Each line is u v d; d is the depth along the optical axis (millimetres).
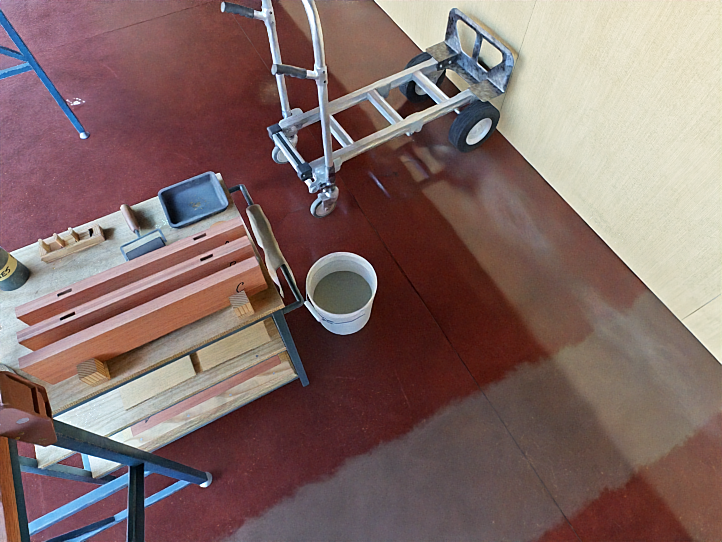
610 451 1572
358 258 1706
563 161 2014
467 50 2292
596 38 1619
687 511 1479
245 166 2245
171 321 1011
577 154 1924
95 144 2334
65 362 943
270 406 1664
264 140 2331
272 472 1554
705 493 1504
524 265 1944
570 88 1814
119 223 1222
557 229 2034
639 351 1748
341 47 2700
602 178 1857
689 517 1471
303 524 1476
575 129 1878
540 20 1807
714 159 1426
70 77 2599
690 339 1769
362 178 2196
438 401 1665
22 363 897
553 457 1565
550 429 1611
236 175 2217
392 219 2073
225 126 2385
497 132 2336
